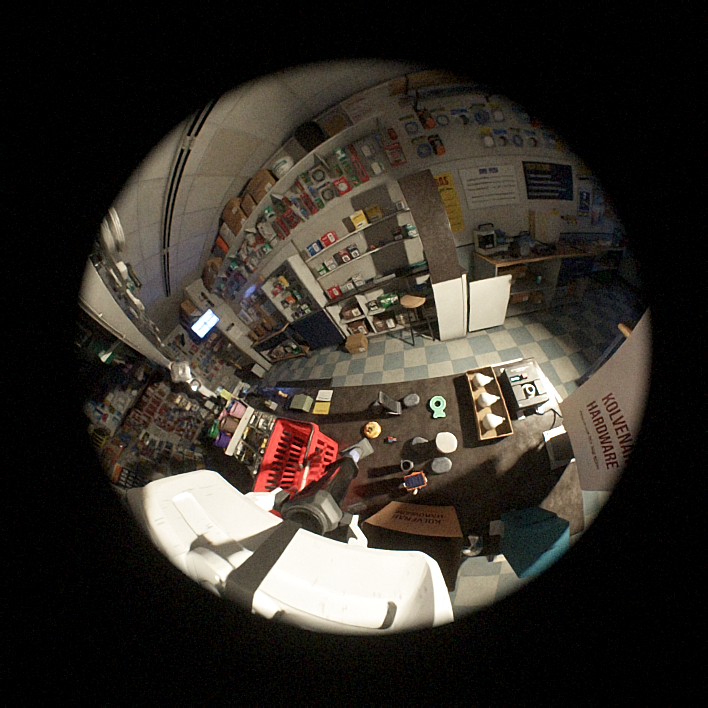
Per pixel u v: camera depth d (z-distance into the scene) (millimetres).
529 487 152
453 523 151
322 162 845
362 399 739
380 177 963
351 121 412
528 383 338
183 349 2630
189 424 2275
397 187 1025
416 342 1957
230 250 1497
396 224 1364
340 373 2240
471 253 1390
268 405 1031
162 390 1747
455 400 511
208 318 2214
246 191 998
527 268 1187
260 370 3517
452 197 964
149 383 1384
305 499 79
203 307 2164
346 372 2194
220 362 3788
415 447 447
